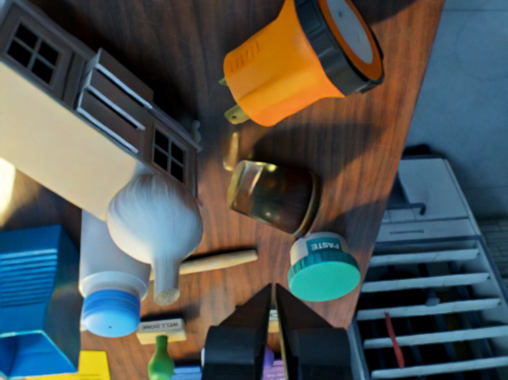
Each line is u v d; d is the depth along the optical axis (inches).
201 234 10.86
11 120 10.07
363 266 20.18
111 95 10.99
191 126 14.16
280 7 12.10
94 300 13.41
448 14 45.38
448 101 52.67
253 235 18.24
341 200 17.24
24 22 10.35
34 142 10.52
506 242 65.04
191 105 13.98
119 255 14.06
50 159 10.89
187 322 22.31
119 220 10.32
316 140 15.23
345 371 7.63
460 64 49.41
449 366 39.00
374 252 47.34
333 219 17.93
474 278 44.73
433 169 52.68
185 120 14.34
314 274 17.62
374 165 16.16
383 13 12.38
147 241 10.12
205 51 12.81
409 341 40.93
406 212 48.81
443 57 48.71
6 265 16.32
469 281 45.04
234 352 7.80
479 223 67.17
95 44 12.43
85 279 13.91
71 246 17.66
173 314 21.74
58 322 15.52
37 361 16.84
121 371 25.44
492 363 39.41
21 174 15.33
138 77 13.21
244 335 7.93
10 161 10.84
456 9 45.05
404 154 57.77
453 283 45.06
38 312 14.79
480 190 63.26
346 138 15.25
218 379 7.50
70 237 17.62
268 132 14.87
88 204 11.98
